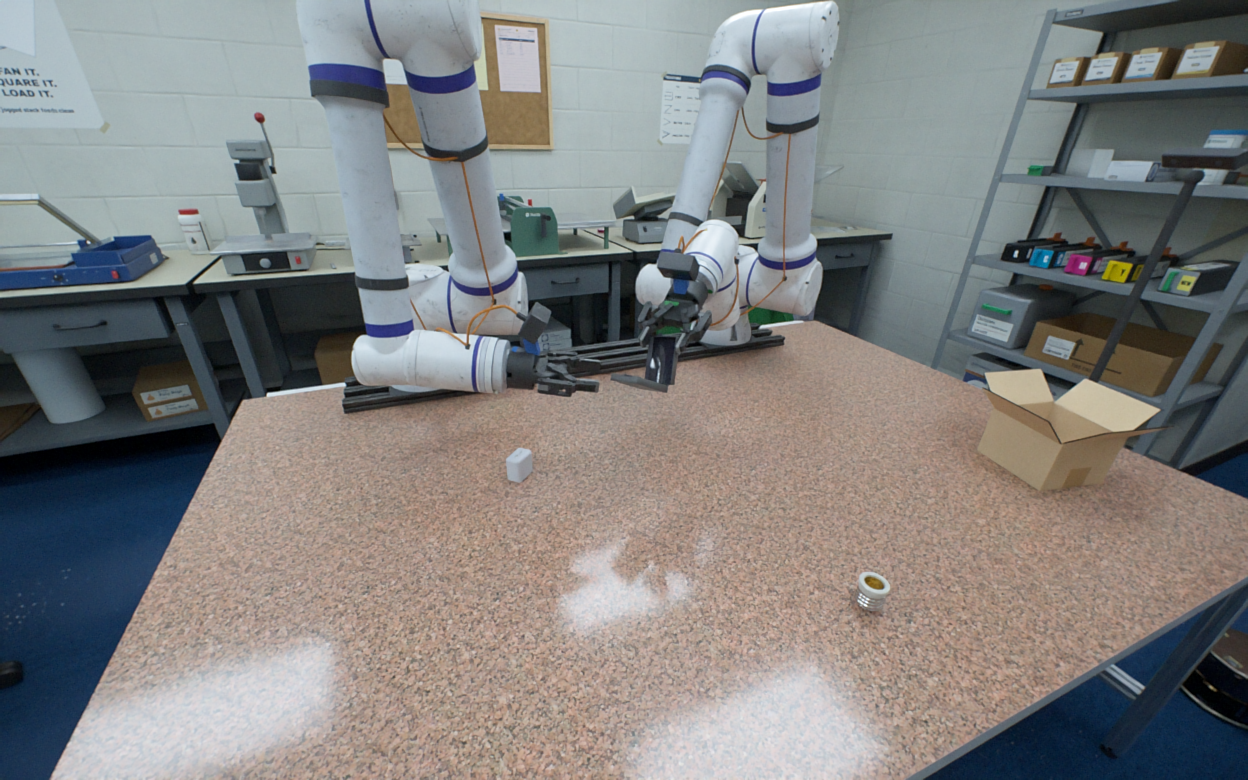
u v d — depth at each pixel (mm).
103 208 2238
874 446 1153
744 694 629
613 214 3195
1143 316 2244
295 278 1980
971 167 2778
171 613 723
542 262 2352
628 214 2744
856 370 1542
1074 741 1290
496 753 564
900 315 3326
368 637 693
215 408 2101
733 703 618
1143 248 2205
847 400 1360
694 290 972
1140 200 2188
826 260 3092
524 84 2681
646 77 2926
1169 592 784
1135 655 1512
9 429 2124
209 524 890
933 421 1262
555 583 782
